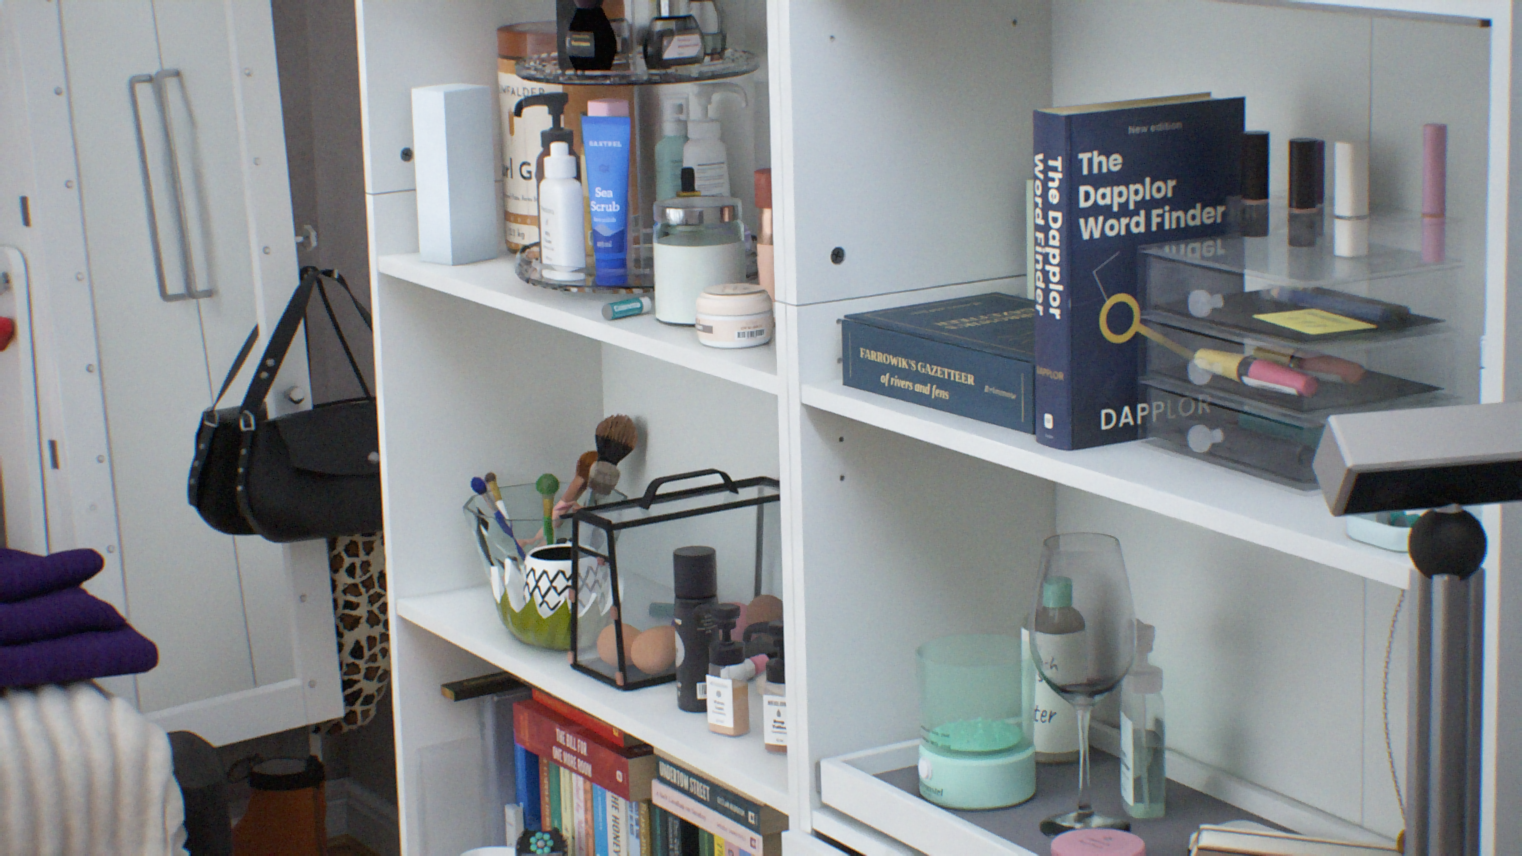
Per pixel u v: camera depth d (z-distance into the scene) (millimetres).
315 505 4226
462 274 3141
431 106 3171
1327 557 2062
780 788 2718
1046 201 2306
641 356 3339
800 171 2557
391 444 3306
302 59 4665
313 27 4641
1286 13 2407
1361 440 1147
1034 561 2740
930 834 2514
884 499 2650
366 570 4397
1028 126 2662
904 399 2510
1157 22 2539
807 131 2554
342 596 4402
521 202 3214
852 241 2593
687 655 2917
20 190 4115
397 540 3327
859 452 2630
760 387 2645
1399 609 2213
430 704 3379
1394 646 2397
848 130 2573
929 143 2615
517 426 3377
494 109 3303
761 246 2811
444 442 3336
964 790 2558
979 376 2426
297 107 4674
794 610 2642
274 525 4216
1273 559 2504
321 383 4765
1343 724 2459
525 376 3372
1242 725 2565
